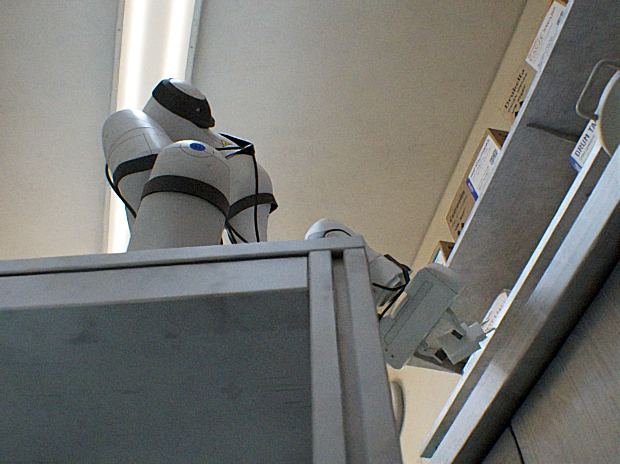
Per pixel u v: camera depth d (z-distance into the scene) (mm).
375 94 2298
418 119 2364
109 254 392
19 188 2498
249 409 470
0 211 2561
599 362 471
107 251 2623
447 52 2210
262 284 356
